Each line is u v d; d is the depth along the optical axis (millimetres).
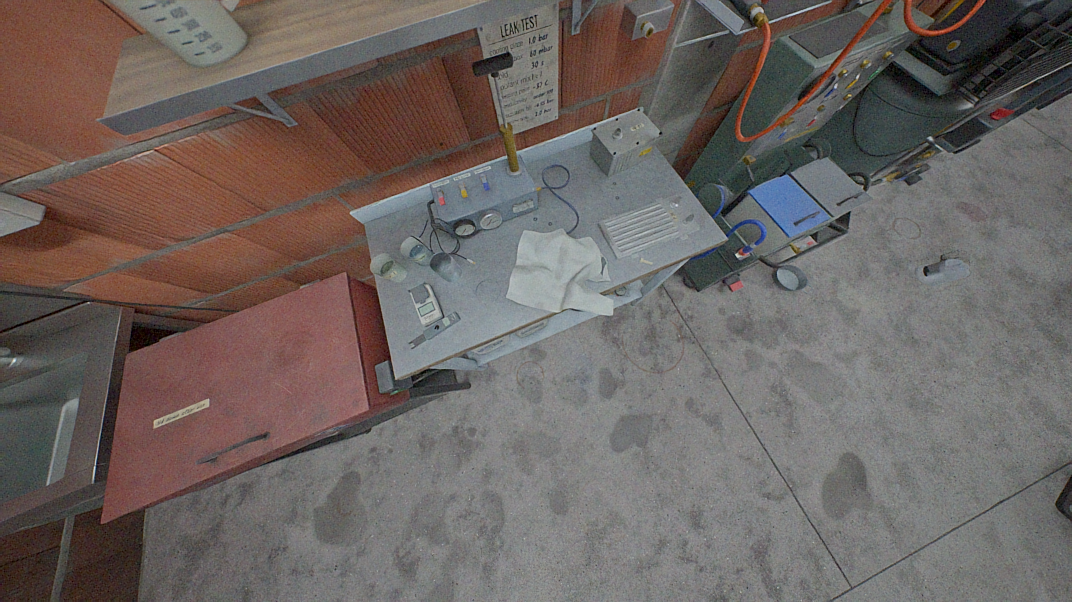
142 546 1346
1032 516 1215
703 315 1608
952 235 1698
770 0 657
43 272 682
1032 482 1257
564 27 654
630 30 671
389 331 771
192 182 636
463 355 1603
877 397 1411
